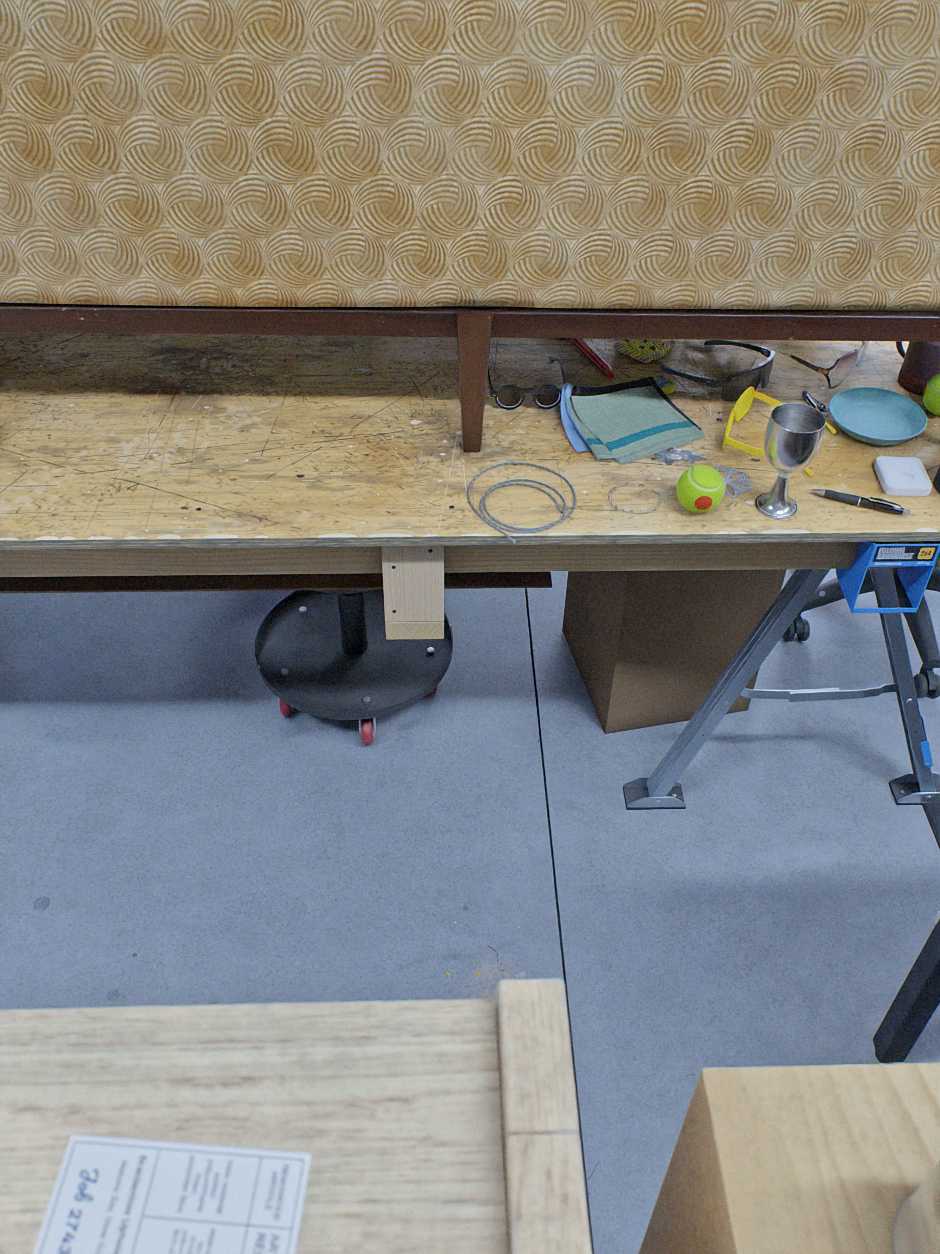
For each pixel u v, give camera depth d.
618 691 2.193
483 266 1.538
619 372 1.885
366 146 1.424
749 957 1.924
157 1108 0.624
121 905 1.979
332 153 1.428
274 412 1.786
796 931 1.961
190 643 2.444
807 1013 1.853
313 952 1.919
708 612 2.095
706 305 1.586
